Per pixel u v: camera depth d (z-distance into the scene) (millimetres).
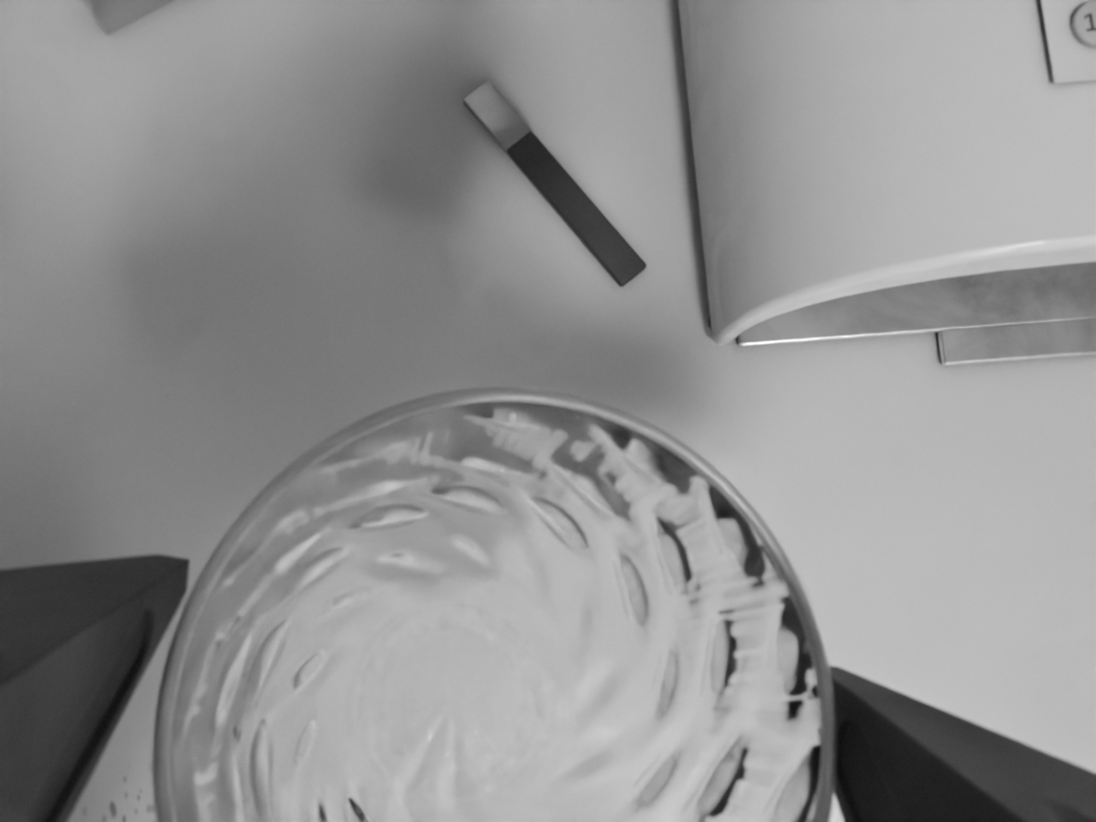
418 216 313
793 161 242
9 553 298
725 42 269
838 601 294
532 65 320
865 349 305
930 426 302
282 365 306
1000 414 302
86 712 87
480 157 316
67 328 308
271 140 317
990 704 289
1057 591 294
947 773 89
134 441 303
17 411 304
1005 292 303
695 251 310
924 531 297
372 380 305
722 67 271
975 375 304
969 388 303
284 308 309
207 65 321
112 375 306
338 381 305
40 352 307
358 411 304
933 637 292
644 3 323
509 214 313
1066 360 304
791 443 301
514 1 324
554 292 309
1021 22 217
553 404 114
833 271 231
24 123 318
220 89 320
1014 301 303
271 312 308
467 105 314
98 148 317
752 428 302
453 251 311
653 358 305
